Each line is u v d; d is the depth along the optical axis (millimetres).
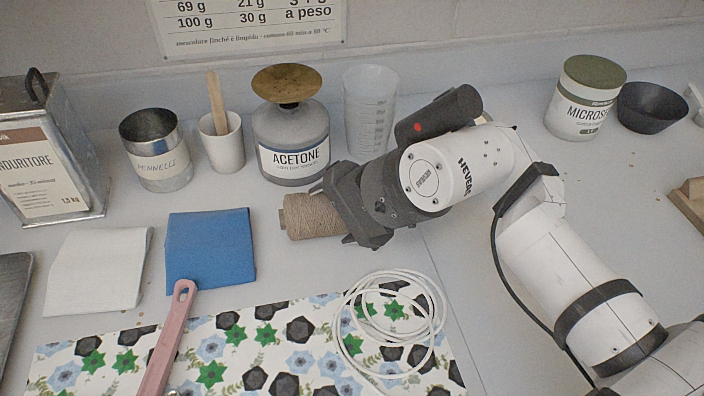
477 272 661
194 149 823
